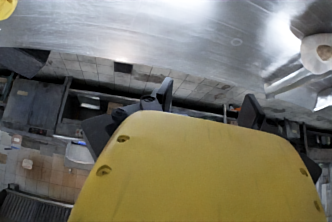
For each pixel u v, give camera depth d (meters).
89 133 0.094
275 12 0.161
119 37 0.238
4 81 1.853
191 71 0.311
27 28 0.208
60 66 1.786
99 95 2.053
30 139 1.926
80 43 0.251
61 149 2.246
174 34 0.226
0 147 1.991
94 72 1.900
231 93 2.123
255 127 0.116
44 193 2.015
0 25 0.191
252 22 0.185
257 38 0.209
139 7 0.185
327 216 3.138
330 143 3.453
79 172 2.248
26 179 1.993
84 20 0.204
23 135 1.652
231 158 0.062
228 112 2.774
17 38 0.227
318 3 0.128
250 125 0.122
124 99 2.119
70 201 2.089
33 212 1.722
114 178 0.052
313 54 0.167
